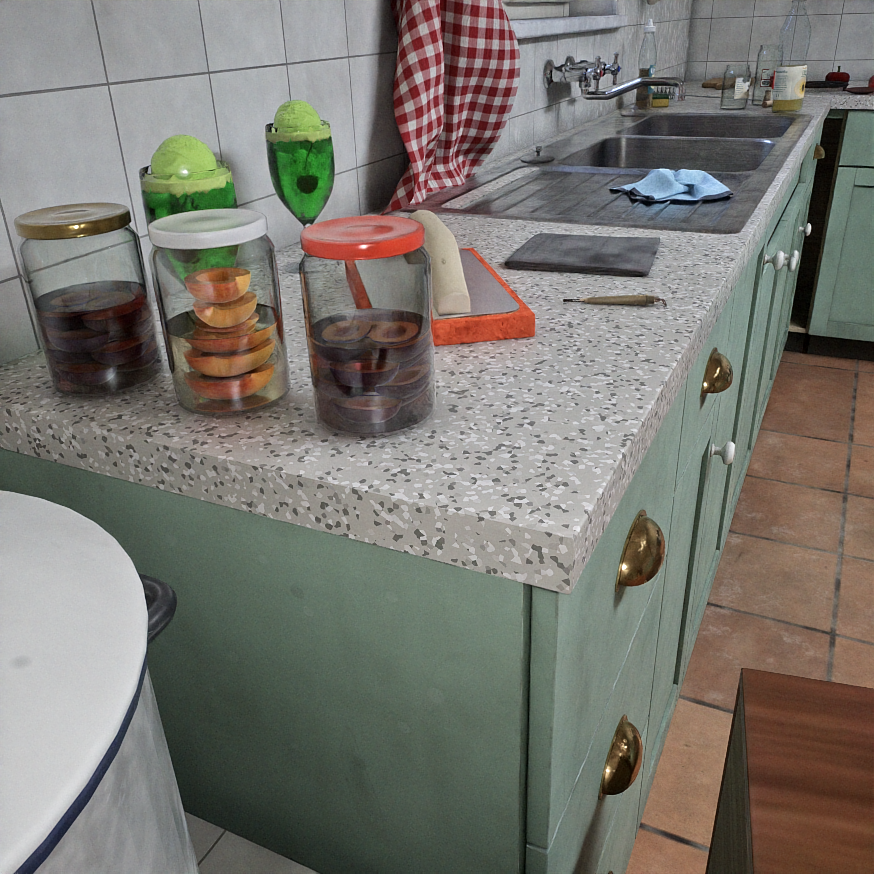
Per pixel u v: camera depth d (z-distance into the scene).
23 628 0.358
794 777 0.642
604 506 0.533
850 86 2.828
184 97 0.897
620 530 0.658
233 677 0.682
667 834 1.287
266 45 1.003
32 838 0.280
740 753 0.698
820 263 2.830
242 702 0.692
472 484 0.530
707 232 1.089
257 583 0.616
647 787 1.203
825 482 2.207
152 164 0.666
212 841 0.736
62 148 0.771
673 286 0.888
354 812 0.688
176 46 0.875
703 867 1.236
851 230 2.736
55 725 0.317
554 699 0.549
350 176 1.219
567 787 0.643
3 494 0.482
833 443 2.400
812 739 0.674
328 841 0.725
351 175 1.221
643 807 1.199
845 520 2.043
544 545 0.483
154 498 0.627
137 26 0.825
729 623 1.719
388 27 1.242
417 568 0.536
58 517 0.455
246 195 1.017
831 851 0.585
